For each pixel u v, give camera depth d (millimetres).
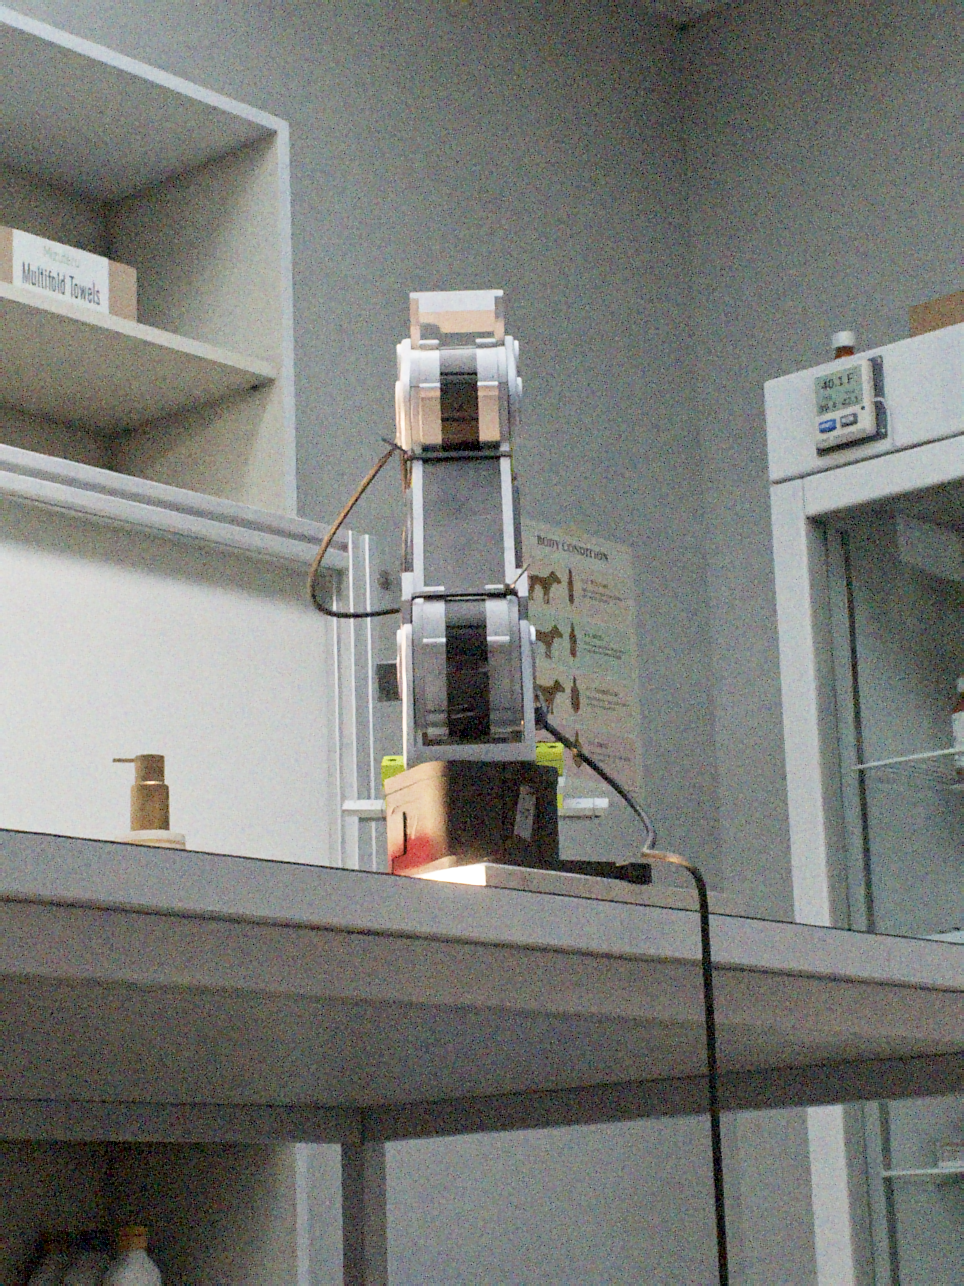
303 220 3992
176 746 2675
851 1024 1673
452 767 1575
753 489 4547
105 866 1245
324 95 4073
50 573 2595
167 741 2668
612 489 4432
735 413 4596
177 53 3857
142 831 2126
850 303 4467
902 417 3568
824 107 4562
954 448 3507
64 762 2568
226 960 1303
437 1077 2358
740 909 1614
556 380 4372
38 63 3266
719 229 4677
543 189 4432
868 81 4508
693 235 4715
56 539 2608
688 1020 1557
